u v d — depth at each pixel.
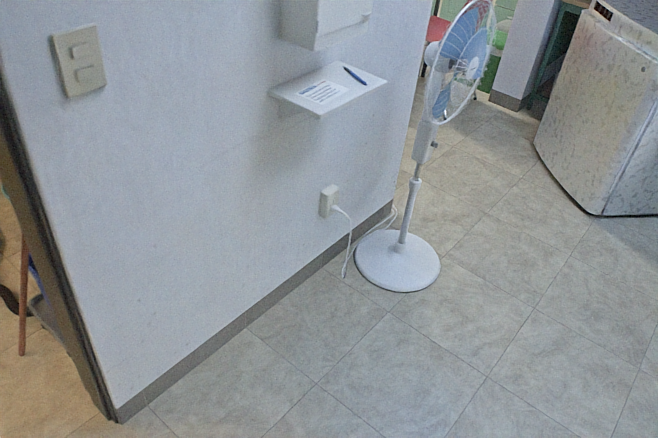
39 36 0.922
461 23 1.602
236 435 1.696
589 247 2.595
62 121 1.037
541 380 1.962
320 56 1.602
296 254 2.081
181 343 1.738
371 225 2.546
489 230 2.630
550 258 2.506
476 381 1.936
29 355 1.849
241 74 1.371
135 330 1.519
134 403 1.683
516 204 2.823
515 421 1.820
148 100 1.178
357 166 2.140
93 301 1.332
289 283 2.150
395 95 2.111
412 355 2.003
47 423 1.663
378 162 2.278
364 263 2.328
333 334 2.048
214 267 1.684
